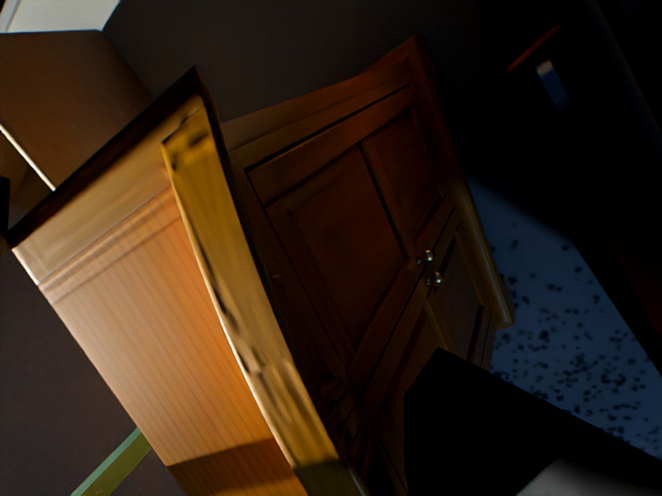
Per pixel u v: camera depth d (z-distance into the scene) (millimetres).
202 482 94
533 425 62
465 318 152
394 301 106
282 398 65
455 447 75
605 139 114
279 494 89
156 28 184
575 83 108
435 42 160
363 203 105
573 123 113
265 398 66
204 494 95
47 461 342
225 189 59
